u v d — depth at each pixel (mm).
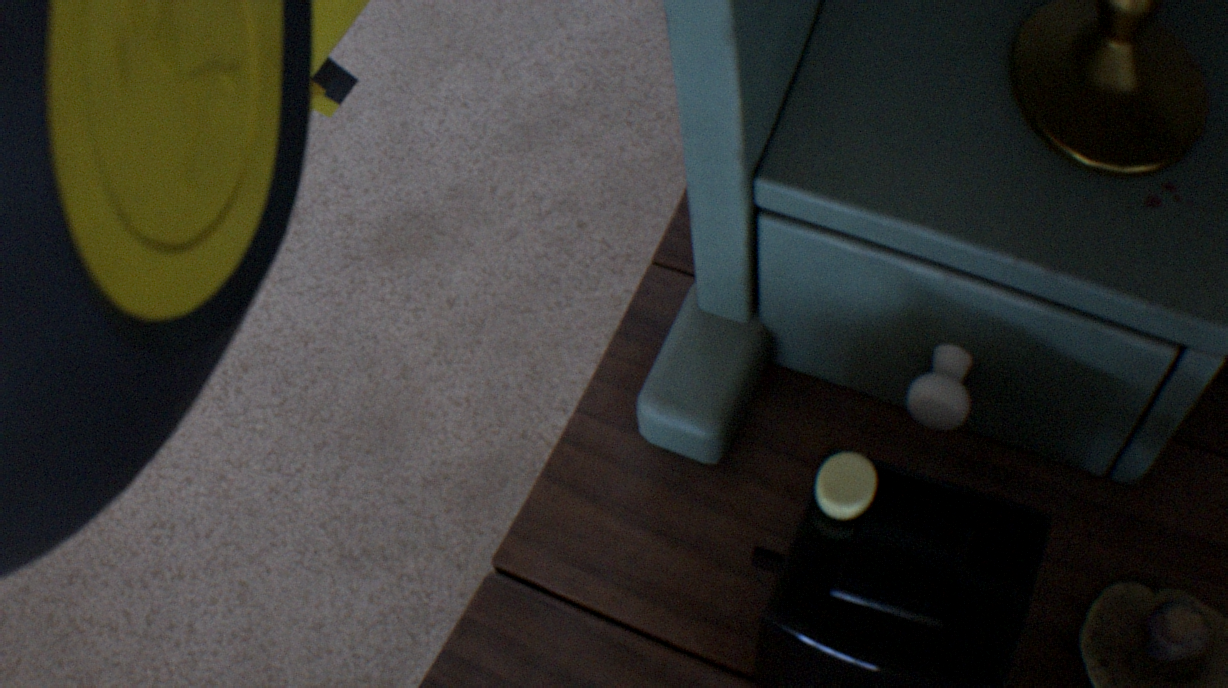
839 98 382
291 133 129
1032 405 357
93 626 1494
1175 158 301
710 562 420
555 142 1687
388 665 1317
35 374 94
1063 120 326
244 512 1518
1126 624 313
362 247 1708
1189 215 292
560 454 475
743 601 405
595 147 1653
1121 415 324
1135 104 309
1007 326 338
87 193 95
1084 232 309
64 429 100
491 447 1440
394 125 1826
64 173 92
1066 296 309
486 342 1534
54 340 93
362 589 1390
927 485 323
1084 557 345
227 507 1532
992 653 280
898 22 389
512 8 1881
